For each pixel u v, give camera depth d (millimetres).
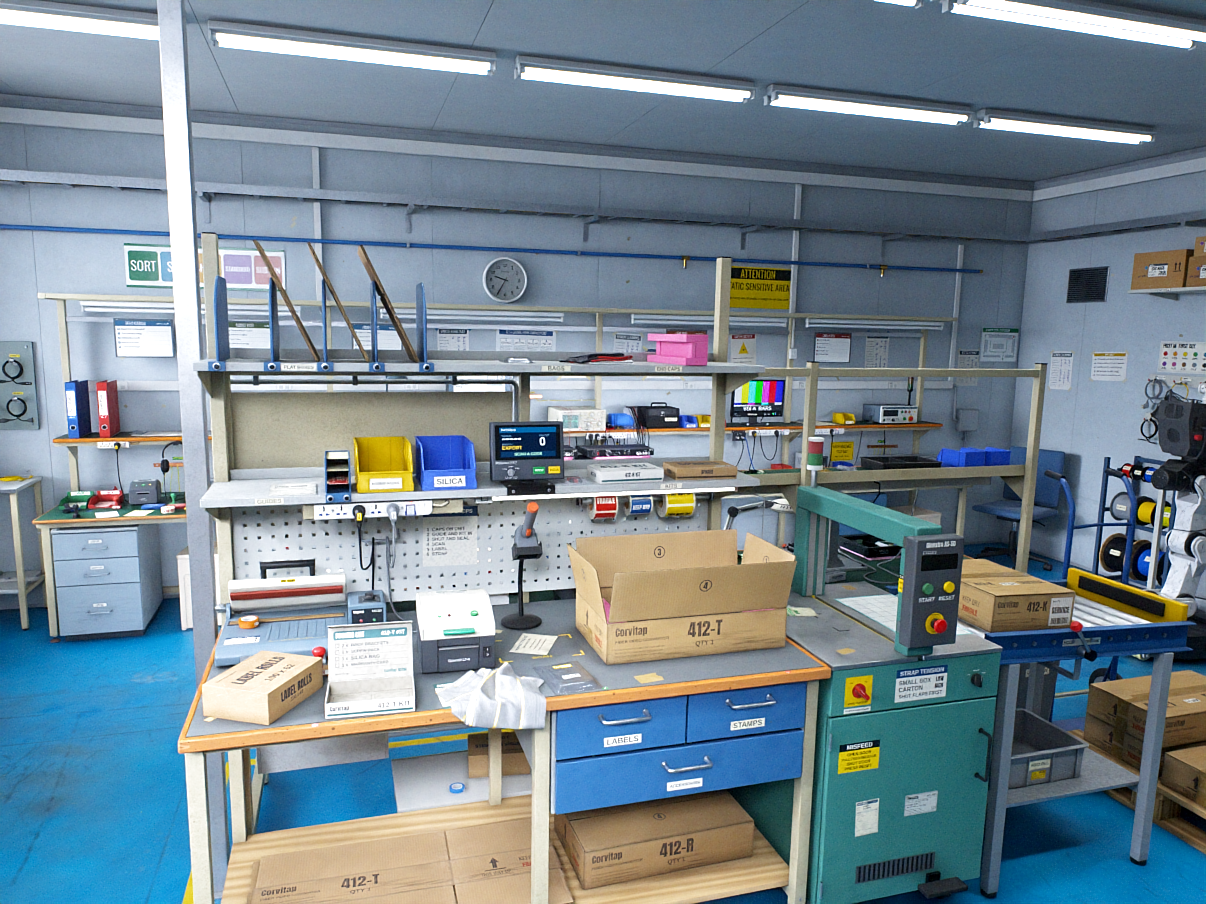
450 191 5539
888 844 2434
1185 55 3771
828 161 6190
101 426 4840
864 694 2294
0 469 5029
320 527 2539
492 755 2783
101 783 3217
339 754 2846
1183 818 3111
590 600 2373
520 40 3730
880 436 6786
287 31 3632
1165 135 5234
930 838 2477
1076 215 6473
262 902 2293
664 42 3723
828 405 6604
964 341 6883
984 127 5116
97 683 4110
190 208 2300
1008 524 7220
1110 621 2818
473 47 3833
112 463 5199
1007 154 5850
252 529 2483
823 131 5287
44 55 4058
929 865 2489
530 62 3903
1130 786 2850
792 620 2647
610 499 2655
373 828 2668
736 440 6019
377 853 2514
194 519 2421
